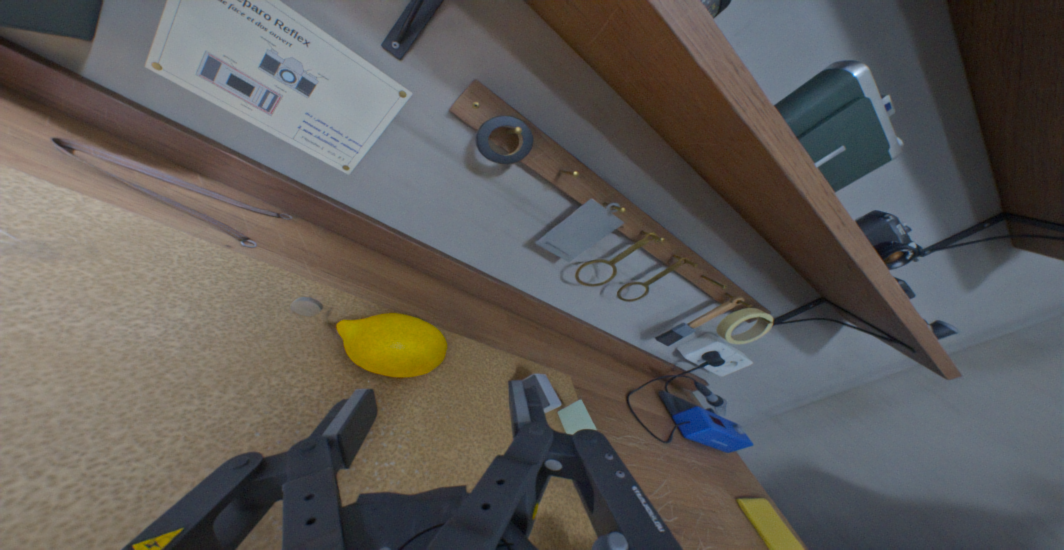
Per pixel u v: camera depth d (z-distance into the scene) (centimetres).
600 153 43.7
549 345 58.7
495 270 55.9
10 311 19.5
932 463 79.4
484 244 52.1
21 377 17.7
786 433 102.1
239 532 10.2
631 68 29.5
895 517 78.3
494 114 38.1
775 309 69.3
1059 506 65.5
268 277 32.8
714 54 21.4
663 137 42.2
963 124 45.2
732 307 60.6
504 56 35.7
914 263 63.3
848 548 80.2
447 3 32.4
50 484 15.5
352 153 41.0
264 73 34.8
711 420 61.2
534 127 39.5
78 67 33.4
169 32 32.0
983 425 77.8
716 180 43.4
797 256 50.7
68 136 32.3
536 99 38.7
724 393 93.3
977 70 39.4
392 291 43.8
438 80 36.7
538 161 42.3
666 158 45.0
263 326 28.4
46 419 17.0
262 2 31.1
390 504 9.5
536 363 50.5
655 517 8.8
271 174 40.2
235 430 21.4
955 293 70.7
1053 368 76.0
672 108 31.4
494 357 45.1
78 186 28.8
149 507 16.8
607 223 46.4
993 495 71.2
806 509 89.1
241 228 36.4
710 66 21.8
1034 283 70.6
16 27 26.7
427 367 30.0
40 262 22.3
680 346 75.0
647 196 48.7
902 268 63.9
